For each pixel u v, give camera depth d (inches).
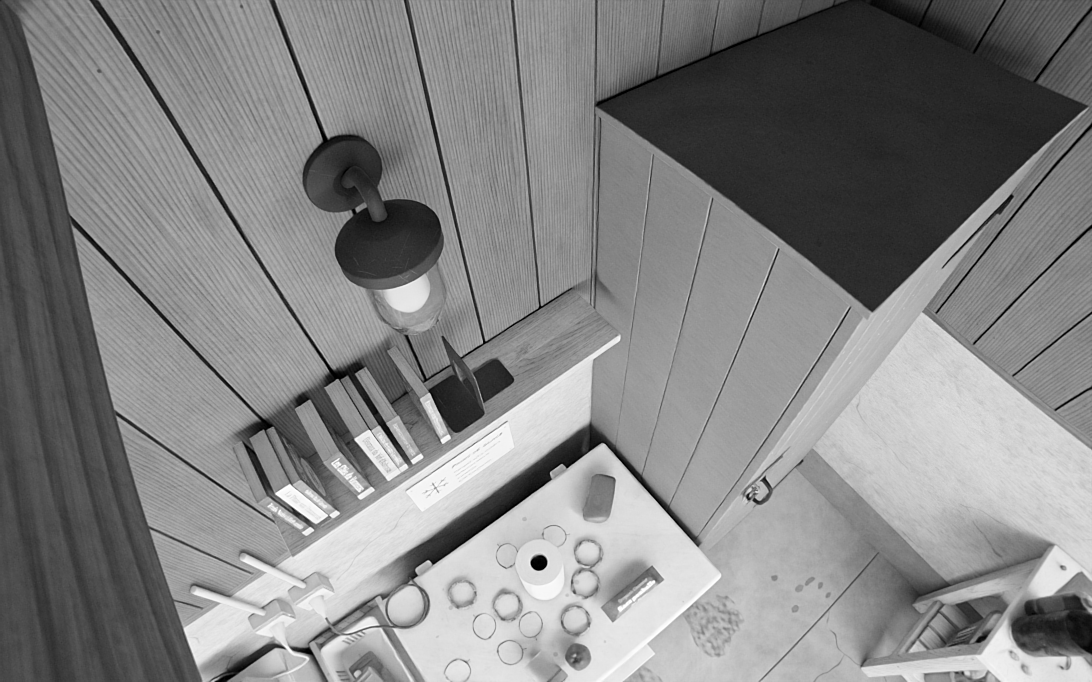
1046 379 49.80
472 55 26.03
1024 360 50.86
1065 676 50.69
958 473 65.97
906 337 63.05
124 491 6.10
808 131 32.01
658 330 43.76
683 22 33.26
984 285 50.78
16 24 13.89
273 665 54.04
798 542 91.59
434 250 24.13
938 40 39.01
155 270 22.71
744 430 40.92
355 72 22.91
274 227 25.58
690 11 32.91
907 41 38.79
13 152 8.56
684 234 34.35
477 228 34.90
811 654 81.51
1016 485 58.92
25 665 3.53
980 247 49.20
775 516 94.34
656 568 59.17
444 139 28.60
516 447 62.12
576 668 52.08
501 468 63.51
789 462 66.83
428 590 58.54
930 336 59.87
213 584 41.98
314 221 26.89
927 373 62.88
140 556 5.60
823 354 29.54
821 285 27.03
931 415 65.48
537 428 62.22
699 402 44.48
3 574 3.78
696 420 46.58
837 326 27.58
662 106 33.42
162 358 25.89
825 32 39.22
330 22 20.66
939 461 67.93
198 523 35.90
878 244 26.87
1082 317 44.09
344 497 37.46
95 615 4.39
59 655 3.81
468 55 25.89
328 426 34.56
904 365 65.48
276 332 29.90
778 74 35.59
